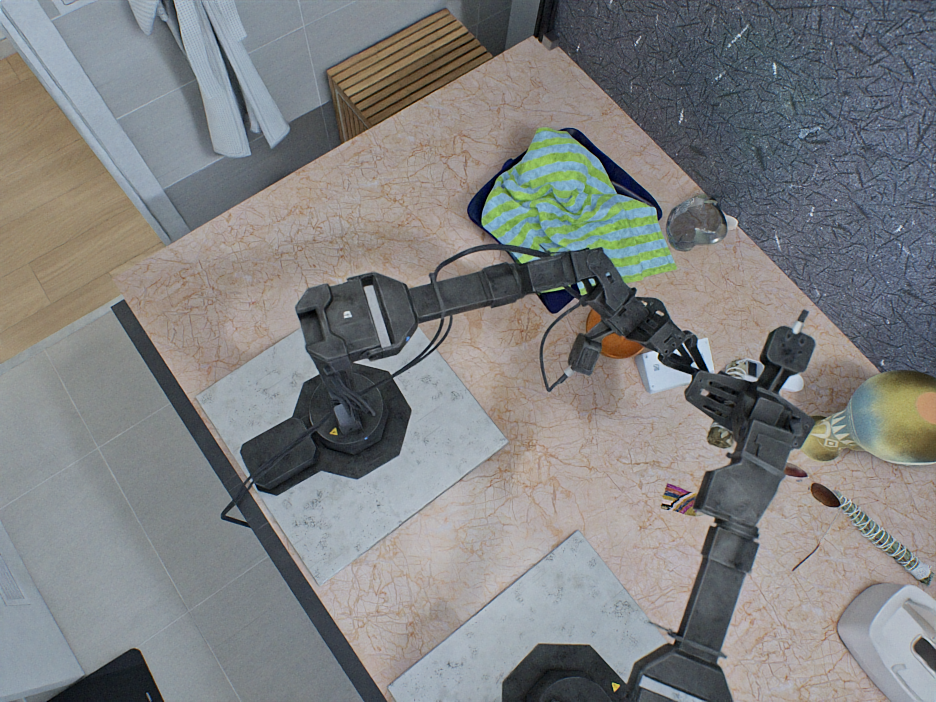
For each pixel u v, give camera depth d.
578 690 0.954
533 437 1.177
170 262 1.259
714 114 1.224
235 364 1.196
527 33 2.117
